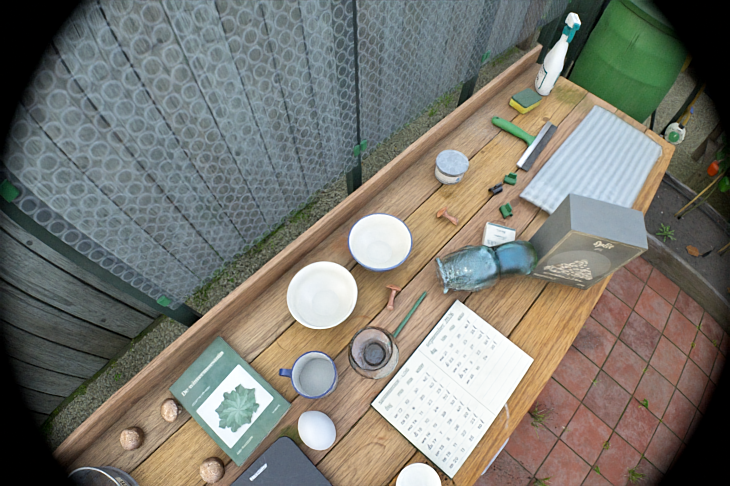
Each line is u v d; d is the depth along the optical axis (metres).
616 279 1.704
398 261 0.770
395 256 0.787
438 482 0.540
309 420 0.583
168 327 1.595
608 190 0.897
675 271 1.634
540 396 1.441
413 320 0.728
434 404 0.638
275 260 0.721
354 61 0.597
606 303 1.642
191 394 0.638
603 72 1.399
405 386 0.655
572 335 0.707
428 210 0.864
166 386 0.661
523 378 0.668
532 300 0.747
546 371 0.673
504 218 0.850
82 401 1.416
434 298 0.752
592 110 1.058
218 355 0.676
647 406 1.375
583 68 1.505
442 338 0.699
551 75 1.011
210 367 0.664
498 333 0.702
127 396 0.601
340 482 0.583
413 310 0.732
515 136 0.991
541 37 2.620
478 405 0.636
